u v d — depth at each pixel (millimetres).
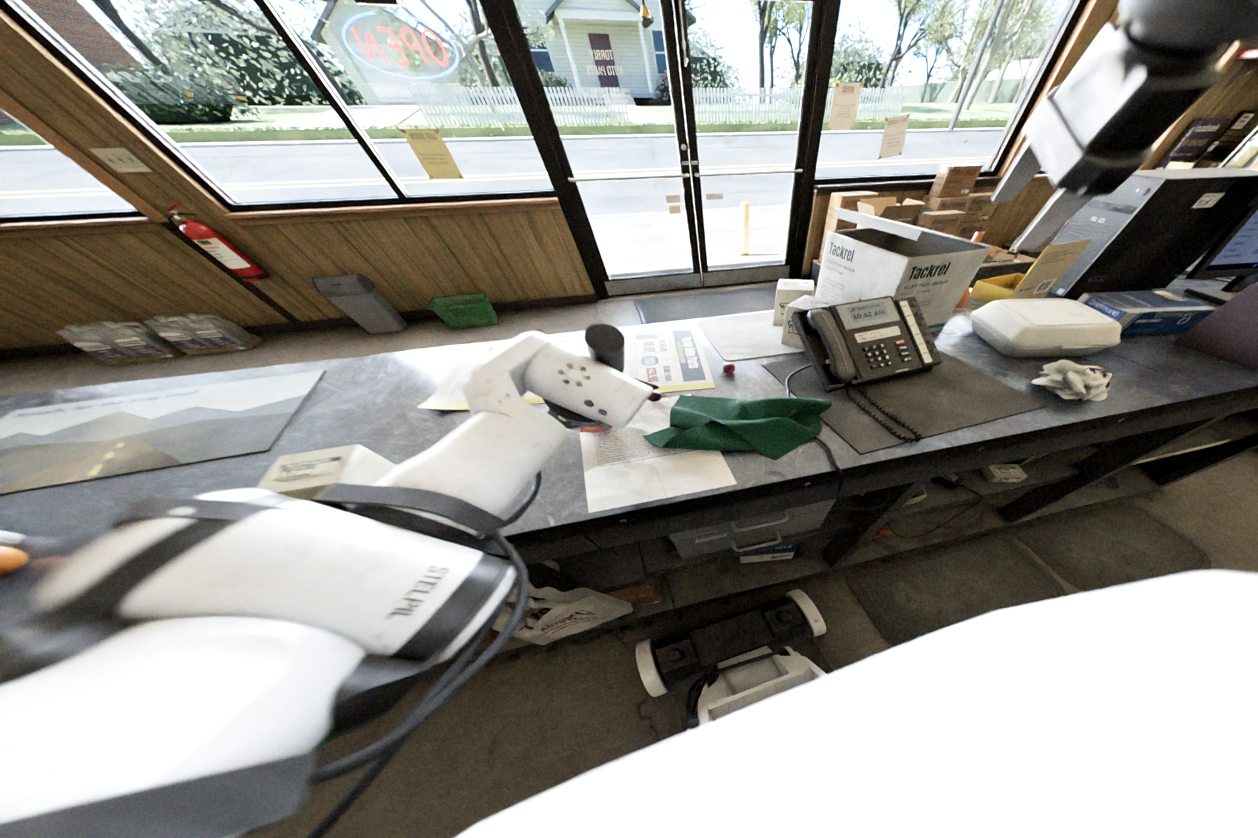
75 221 2140
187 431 593
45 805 82
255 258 2501
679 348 783
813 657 1034
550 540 489
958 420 602
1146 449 965
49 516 472
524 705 1084
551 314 3182
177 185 2128
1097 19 2517
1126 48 215
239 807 100
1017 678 52
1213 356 757
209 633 124
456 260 2810
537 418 266
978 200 3248
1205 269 883
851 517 997
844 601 1308
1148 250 898
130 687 104
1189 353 767
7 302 2381
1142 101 221
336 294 2603
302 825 904
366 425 606
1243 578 62
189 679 112
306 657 134
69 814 80
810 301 729
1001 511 1479
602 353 311
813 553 1353
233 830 97
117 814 84
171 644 117
